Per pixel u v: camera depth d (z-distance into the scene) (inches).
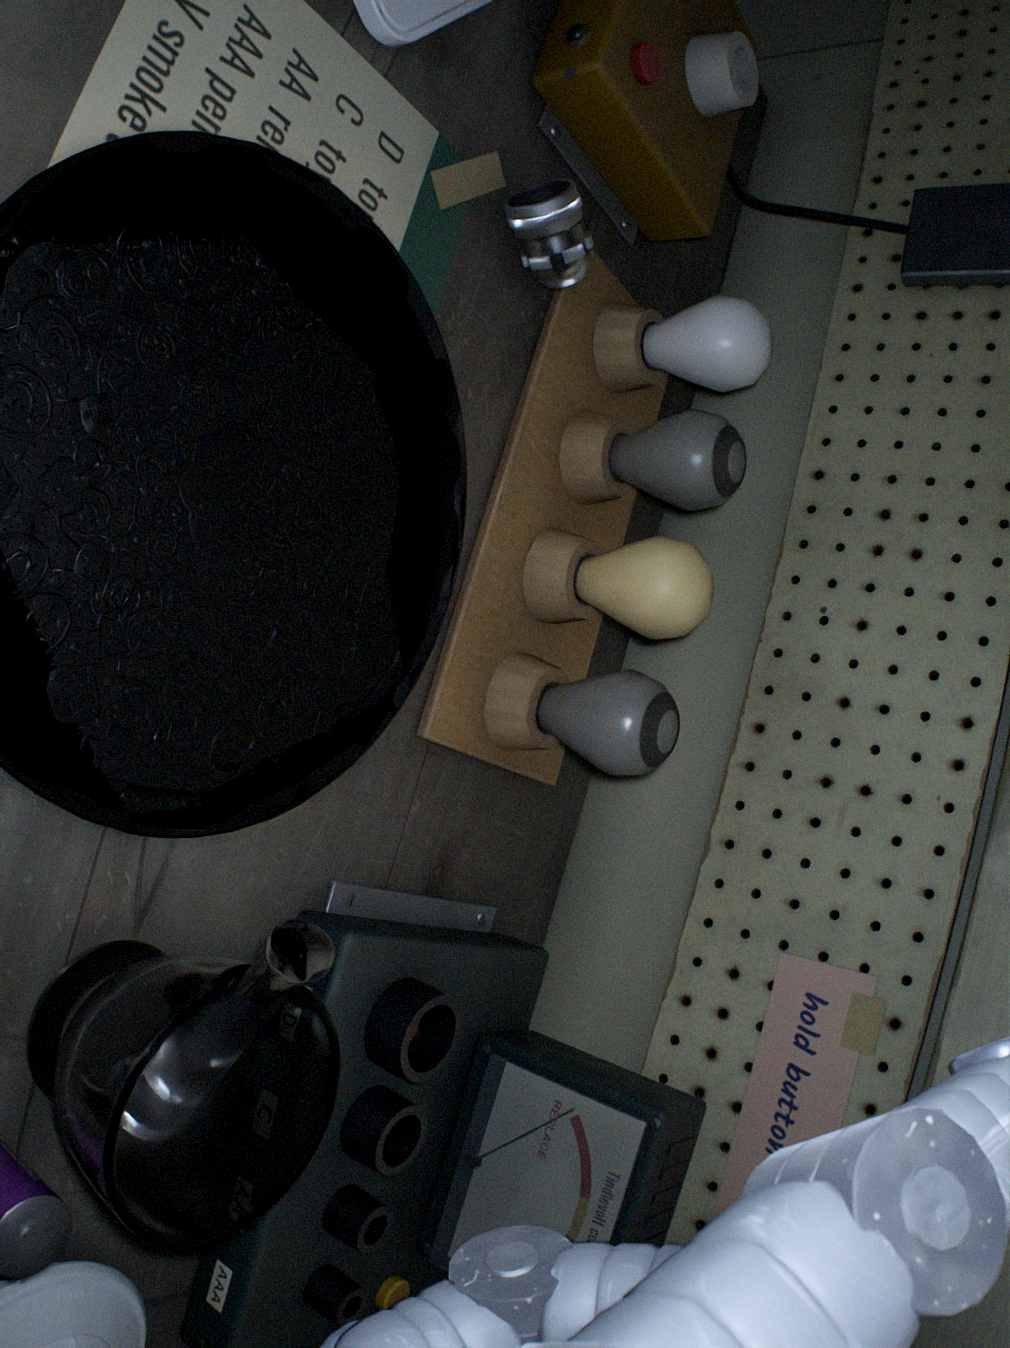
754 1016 22.05
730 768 24.21
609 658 26.62
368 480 18.40
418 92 17.79
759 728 24.27
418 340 18.84
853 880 21.72
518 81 20.06
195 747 16.09
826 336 26.80
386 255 17.67
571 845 26.49
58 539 13.55
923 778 21.48
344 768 18.75
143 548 14.74
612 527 25.22
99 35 12.52
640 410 25.53
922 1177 2.73
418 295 18.45
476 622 21.30
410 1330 3.48
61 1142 14.81
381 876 20.43
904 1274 2.52
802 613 24.29
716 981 22.81
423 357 19.02
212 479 15.56
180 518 15.20
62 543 13.61
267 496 16.53
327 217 16.52
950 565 22.47
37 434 13.01
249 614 16.61
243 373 15.71
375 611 19.08
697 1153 21.77
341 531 18.05
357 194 17.04
